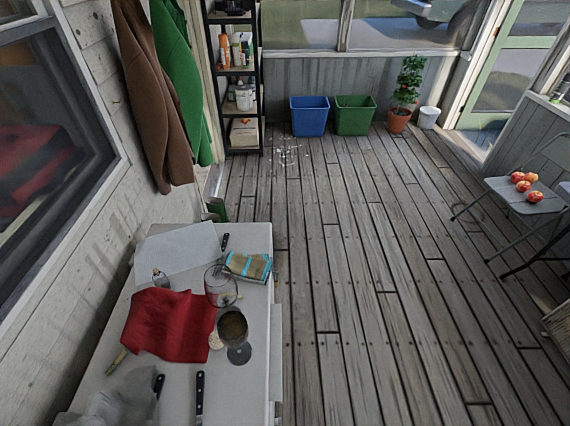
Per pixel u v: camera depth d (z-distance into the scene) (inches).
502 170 98.89
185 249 39.94
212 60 93.18
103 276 36.34
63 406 29.47
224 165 114.63
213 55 92.14
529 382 57.12
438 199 98.14
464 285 73.42
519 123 91.73
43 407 26.87
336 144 125.78
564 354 59.91
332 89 130.99
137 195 45.57
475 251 81.47
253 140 115.61
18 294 24.83
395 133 131.77
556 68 80.71
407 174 108.93
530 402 54.64
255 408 26.16
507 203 70.15
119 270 40.21
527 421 52.48
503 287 72.89
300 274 76.37
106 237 36.92
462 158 116.53
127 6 34.16
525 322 66.08
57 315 28.73
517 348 61.87
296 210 94.79
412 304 69.71
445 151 120.57
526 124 89.32
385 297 71.10
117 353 29.82
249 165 114.45
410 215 92.51
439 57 121.75
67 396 30.05
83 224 33.20
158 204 53.00
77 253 31.94
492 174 103.54
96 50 35.55
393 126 129.45
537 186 74.52
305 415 53.49
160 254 39.33
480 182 104.77
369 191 101.68
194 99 54.29
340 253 81.42
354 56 120.81
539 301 69.95
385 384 57.11
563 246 77.87
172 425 25.29
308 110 120.86
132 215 43.76
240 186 104.53
